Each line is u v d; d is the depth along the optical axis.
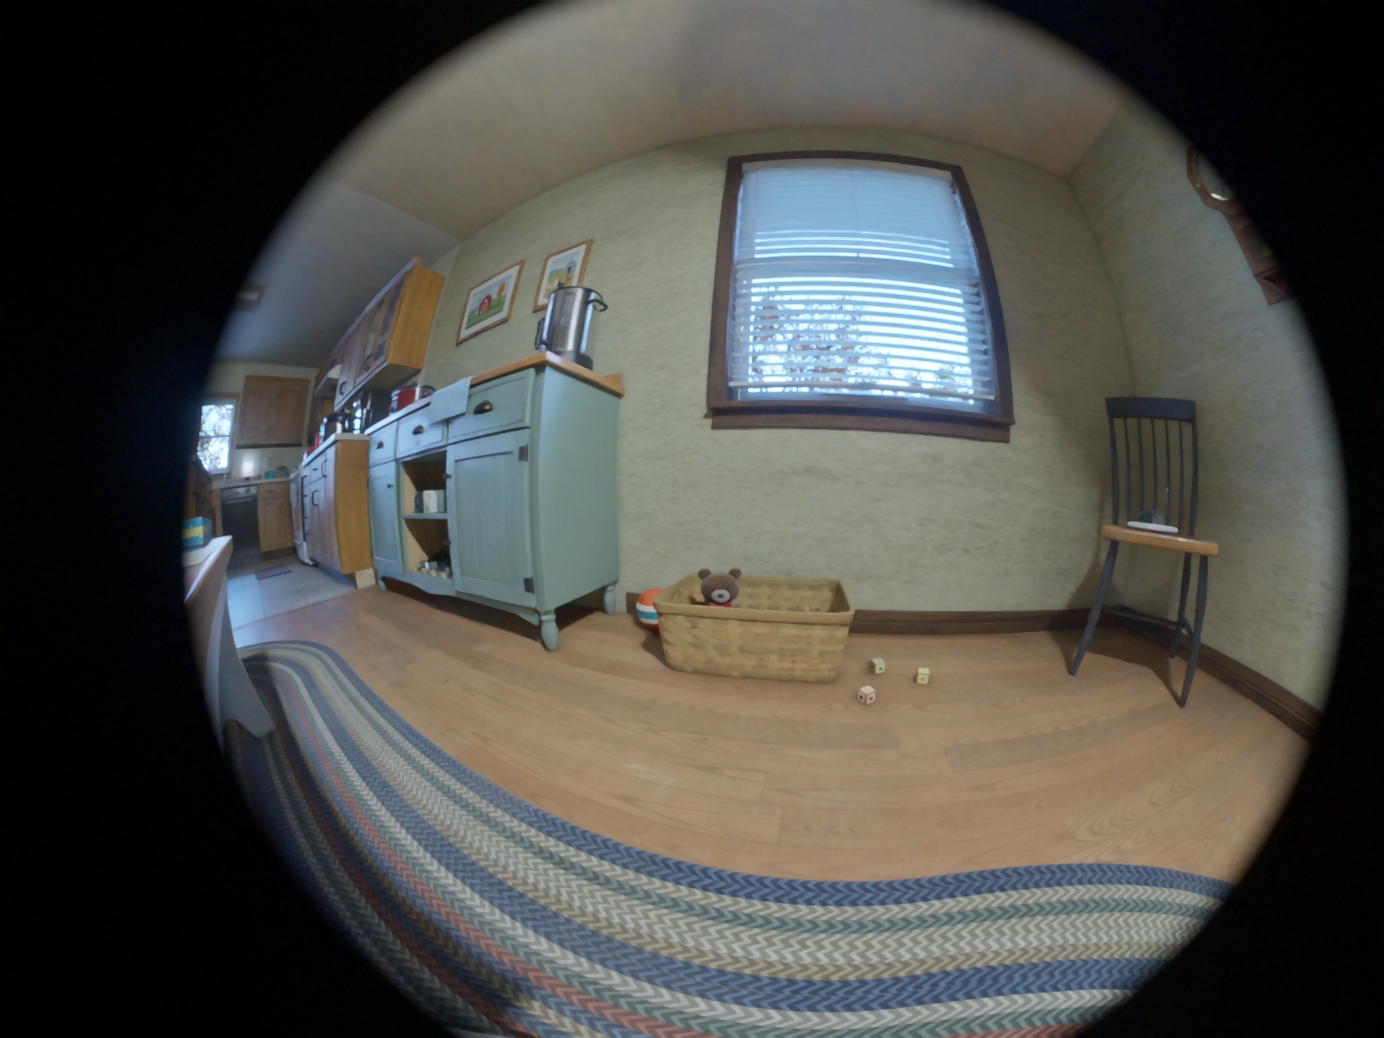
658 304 1.178
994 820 0.373
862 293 1.090
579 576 1.084
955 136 0.782
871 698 0.774
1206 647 0.516
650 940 0.211
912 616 1.189
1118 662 0.759
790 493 1.209
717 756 0.594
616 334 1.219
